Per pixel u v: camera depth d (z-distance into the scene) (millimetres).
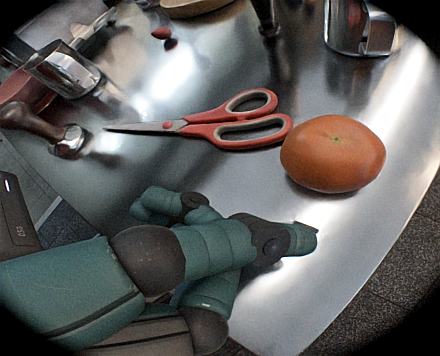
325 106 191
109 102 298
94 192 239
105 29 426
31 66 293
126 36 374
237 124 200
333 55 211
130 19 407
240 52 255
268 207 173
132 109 275
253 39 258
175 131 228
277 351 130
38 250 374
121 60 338
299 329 132
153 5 392
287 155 142
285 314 139
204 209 85
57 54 250
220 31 287
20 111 211
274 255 58
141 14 401
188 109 243
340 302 132
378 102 177
